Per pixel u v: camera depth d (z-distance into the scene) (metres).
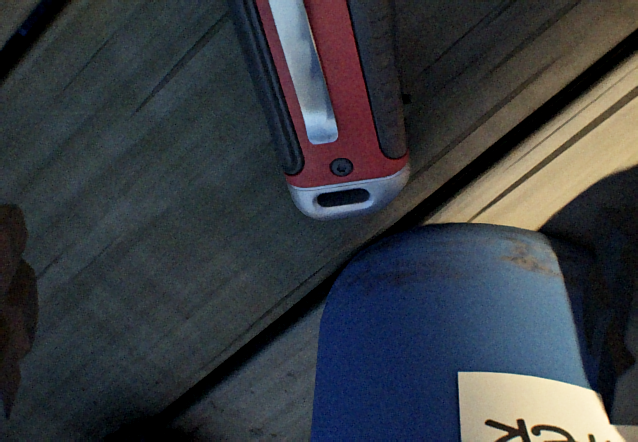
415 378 0.244
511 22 0.252
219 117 0.271
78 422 0.344
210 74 0.264
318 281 0.303
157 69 0.264
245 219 0.291
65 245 0.299
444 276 0.267
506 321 0.255
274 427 0.341
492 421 0.232
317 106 0.243
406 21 0.253
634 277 0.112
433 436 0.231
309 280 0.303
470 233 0.279
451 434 0.231
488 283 0.264
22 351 0.128
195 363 0.325
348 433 0.243
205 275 0.303
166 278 0.305
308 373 0.325
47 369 0.330
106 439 0.333
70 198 0.289
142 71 0.264
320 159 0.254
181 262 0.301
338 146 0.252
